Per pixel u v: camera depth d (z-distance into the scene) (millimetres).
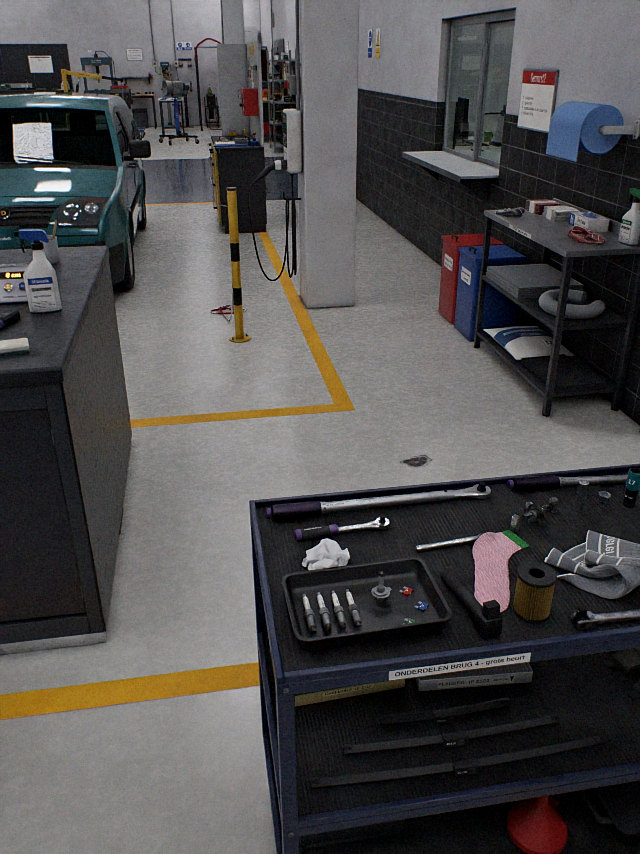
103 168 5921
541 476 1643
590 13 4052
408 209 7744
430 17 6623
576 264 4400
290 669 1167
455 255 5164
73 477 2160
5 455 2106
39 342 2170
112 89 17654
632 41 3696
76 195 5485
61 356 2068
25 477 2147
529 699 1557
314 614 1276
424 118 6989
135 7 19629
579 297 4092
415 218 7525
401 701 1554
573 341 4509
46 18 19398
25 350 2090
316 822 1303
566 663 1649
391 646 1212
